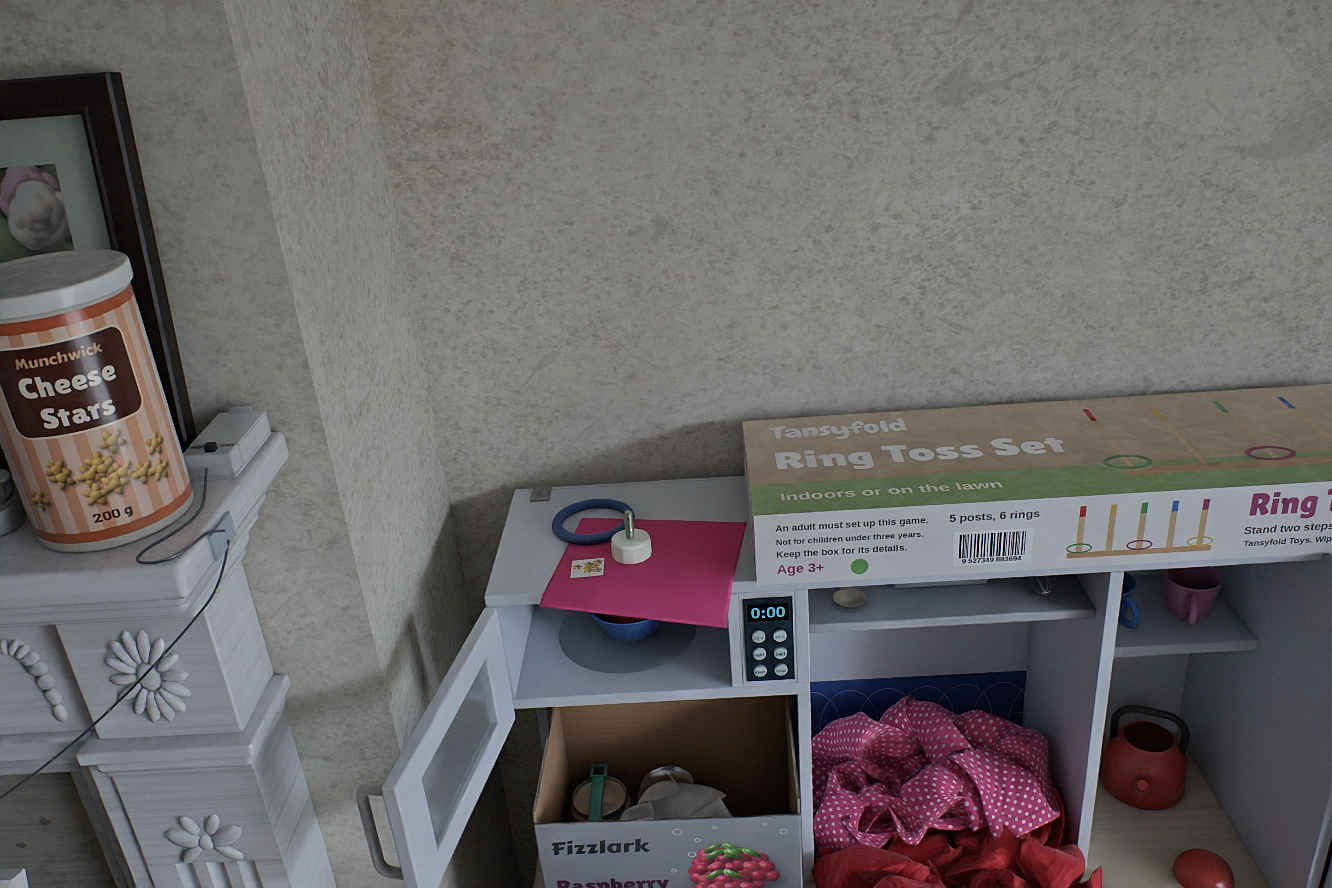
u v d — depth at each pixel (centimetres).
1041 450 98.4
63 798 94.7
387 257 99.8
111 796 87.6
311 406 80.0
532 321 108.5
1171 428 100.4
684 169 101.7
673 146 100.8
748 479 100.3
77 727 85.6
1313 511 91.0
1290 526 91.6
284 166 76.2
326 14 87.1
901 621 99.6
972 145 100.4
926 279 106.1
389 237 100.8
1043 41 96.4
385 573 93.3
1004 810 108.3
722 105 99.1
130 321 64.1
